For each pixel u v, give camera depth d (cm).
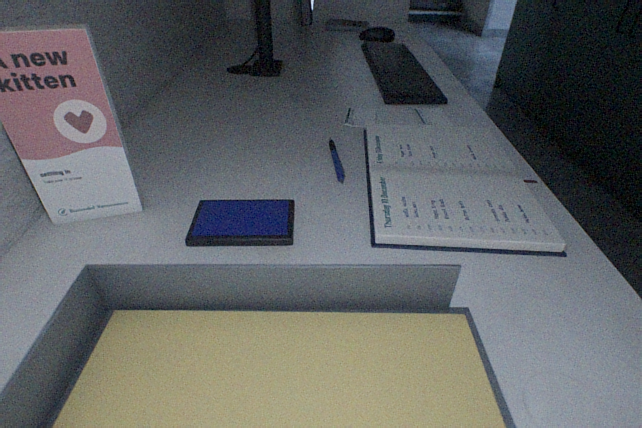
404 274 34.2
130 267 33.2
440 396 29.6
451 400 29.3
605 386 31.8
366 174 56.9
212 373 30.7
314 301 36.2
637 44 168.1
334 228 47.2
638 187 166.3
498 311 37.6
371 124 67.5
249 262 42.3
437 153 59.5
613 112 181.0
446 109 77.7
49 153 42.0
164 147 62.9
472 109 77.9
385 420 28.1
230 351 32.3
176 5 92.6
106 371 30.7
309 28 132.2
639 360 33.7
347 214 49.5
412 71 91.2
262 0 84.9
